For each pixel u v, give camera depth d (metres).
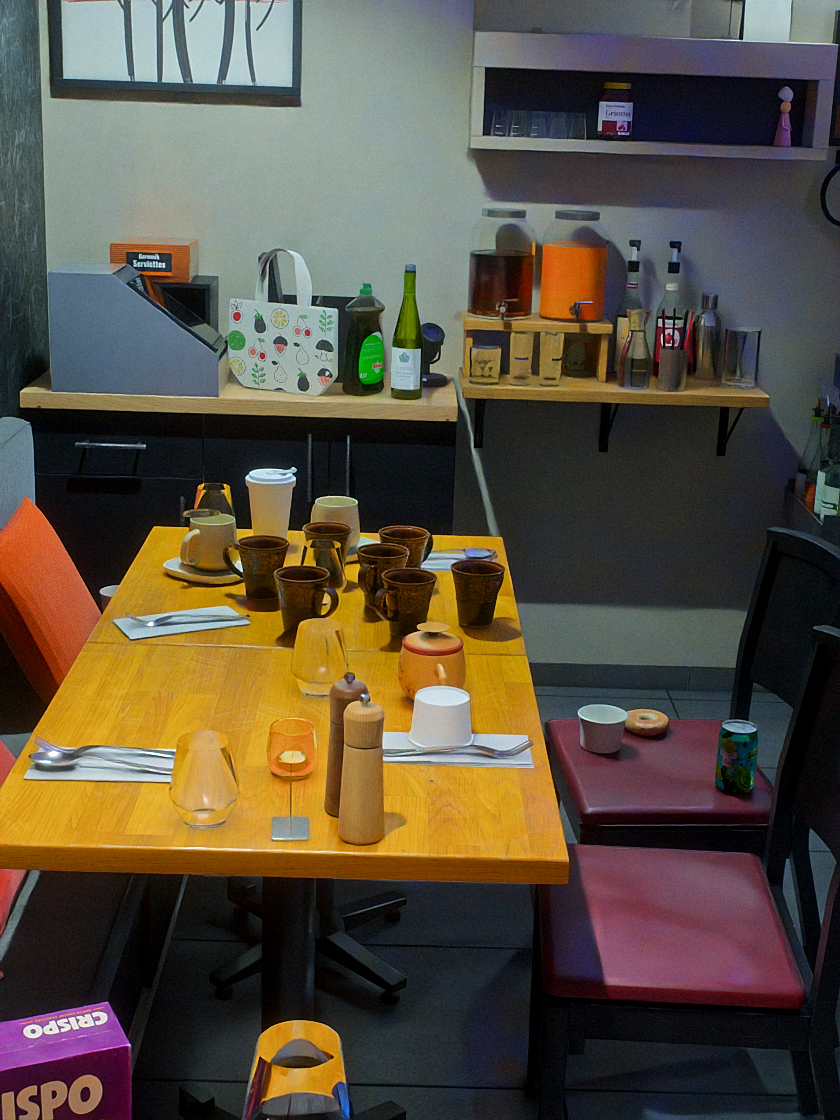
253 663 2.465
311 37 4.044
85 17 4.003
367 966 2.946
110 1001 2.276
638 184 4.153
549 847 1.899
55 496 3.930
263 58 4.034
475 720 2.274
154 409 3.847
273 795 2.010
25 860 1.865
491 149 4.125
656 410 4.320
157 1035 2.808
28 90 3.934
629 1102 2.669
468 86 4.081
